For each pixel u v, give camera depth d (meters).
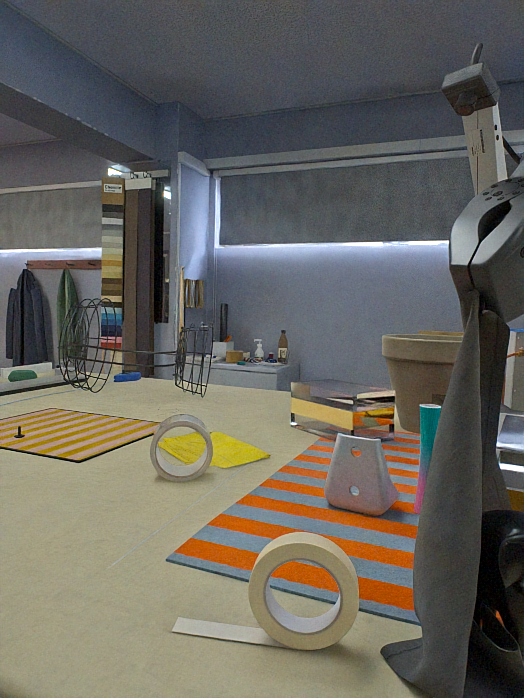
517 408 2.326
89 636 0.395
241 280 3.338
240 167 3.209
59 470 0.786
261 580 0.386
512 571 0.345
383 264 2.981
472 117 0.443
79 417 1.142
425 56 2.386
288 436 1.042
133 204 3.062
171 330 3.100
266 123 3.124
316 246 3.284
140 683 0.347
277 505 0.663
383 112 2.855
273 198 3.167
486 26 2.123
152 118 3.034
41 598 0.444
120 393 1.484
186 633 0.400
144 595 0.453
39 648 0.380
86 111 2.520
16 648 0.379
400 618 0.427
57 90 2.340
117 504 0.660
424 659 0.343
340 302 3.093
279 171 3.135
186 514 0.634
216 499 0.686
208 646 0.388
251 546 0.546
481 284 0.392
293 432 1.077
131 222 3.074
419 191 2.833
